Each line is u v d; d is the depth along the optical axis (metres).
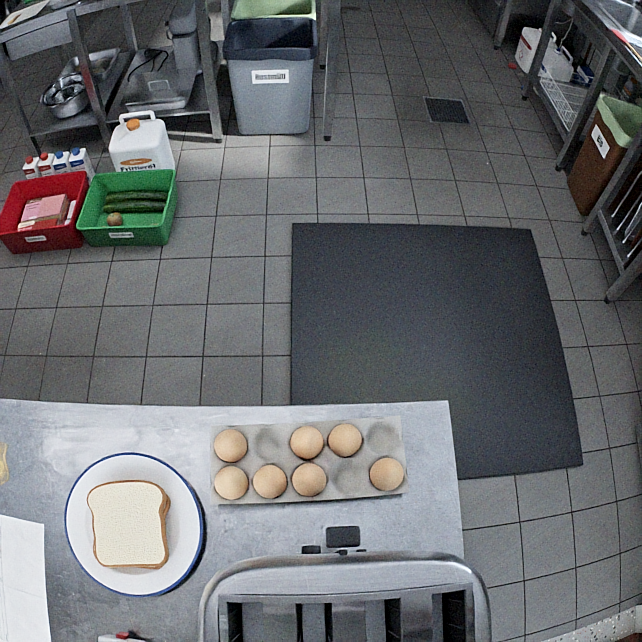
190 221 1.960
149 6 2.962
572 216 2.062
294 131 2.192
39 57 2.701
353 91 2.402
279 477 0.585
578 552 1.378
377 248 1.895
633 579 1.303
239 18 1.900
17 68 2.661
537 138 2.311
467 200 2.065
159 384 1.630
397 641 0.397
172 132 2.222
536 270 1.879
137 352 1.682
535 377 1.660
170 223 1.921
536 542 1.404
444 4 3.038
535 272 1.874
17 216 1.903
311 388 1.621
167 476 0.614
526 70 2.605
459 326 1.747
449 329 1.740
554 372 1.671
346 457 0.631
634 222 1.697
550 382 1.652
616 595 1.281
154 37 2.697
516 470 1.502
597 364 1.714
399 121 2.297
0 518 0.571
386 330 1.730
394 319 1.752
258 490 0.586
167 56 2.230
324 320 1.741
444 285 1.827
